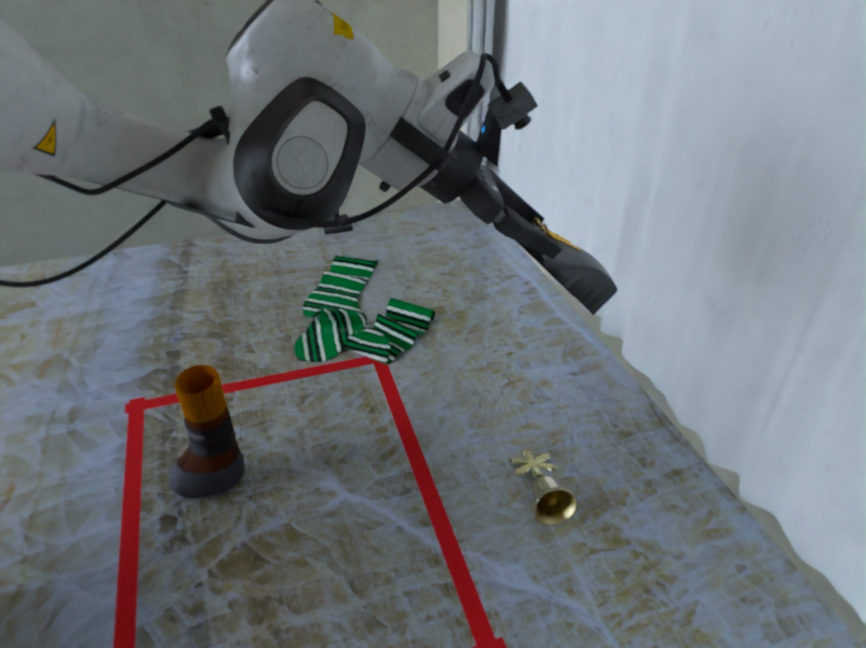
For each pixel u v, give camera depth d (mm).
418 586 730
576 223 1129
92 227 2192
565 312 1148
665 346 949
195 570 746
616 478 852
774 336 739
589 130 1036
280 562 754
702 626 693
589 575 741
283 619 699
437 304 1168
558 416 943
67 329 1109
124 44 1917
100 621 698
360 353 1050
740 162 733
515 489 838
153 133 546
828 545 722
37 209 2106
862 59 575
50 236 2167
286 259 1291
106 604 713
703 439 901
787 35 642
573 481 848
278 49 482
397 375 1014
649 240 921
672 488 839
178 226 2281
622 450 891
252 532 787
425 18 2134
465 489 838
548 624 695
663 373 967
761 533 785
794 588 728
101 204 2158
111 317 1137
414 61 2203
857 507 678
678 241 876
